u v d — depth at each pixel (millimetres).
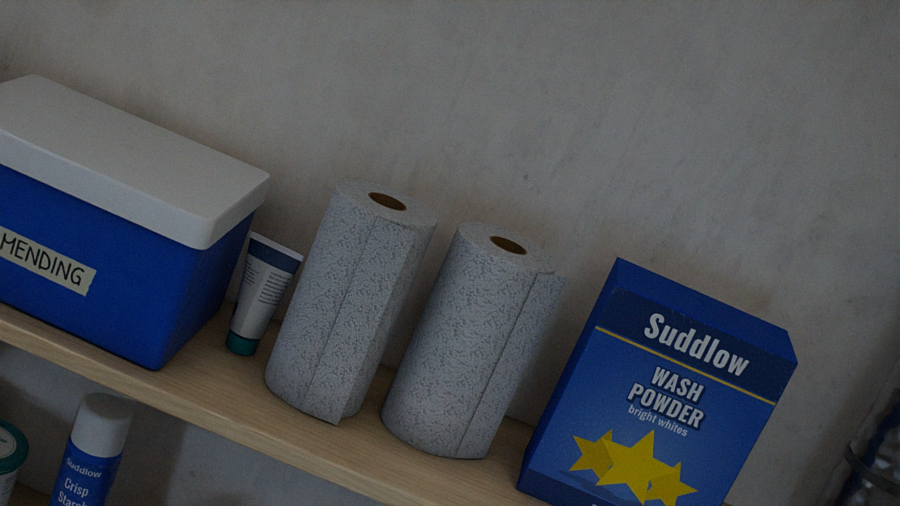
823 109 1287
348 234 1185
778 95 1288
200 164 1276
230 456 1486
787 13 1262
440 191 1360
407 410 1260
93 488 1375
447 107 1331
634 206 1341
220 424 1172
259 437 1171
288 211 1386
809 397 1384
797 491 1420
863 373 1369
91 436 1351
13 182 1156
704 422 1211
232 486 1498
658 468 1232
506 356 1237
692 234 1343
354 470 1174
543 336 1397
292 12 1318
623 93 1306
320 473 1175
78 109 1287
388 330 1242
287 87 1344
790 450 1406
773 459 1411
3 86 1261
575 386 1222
